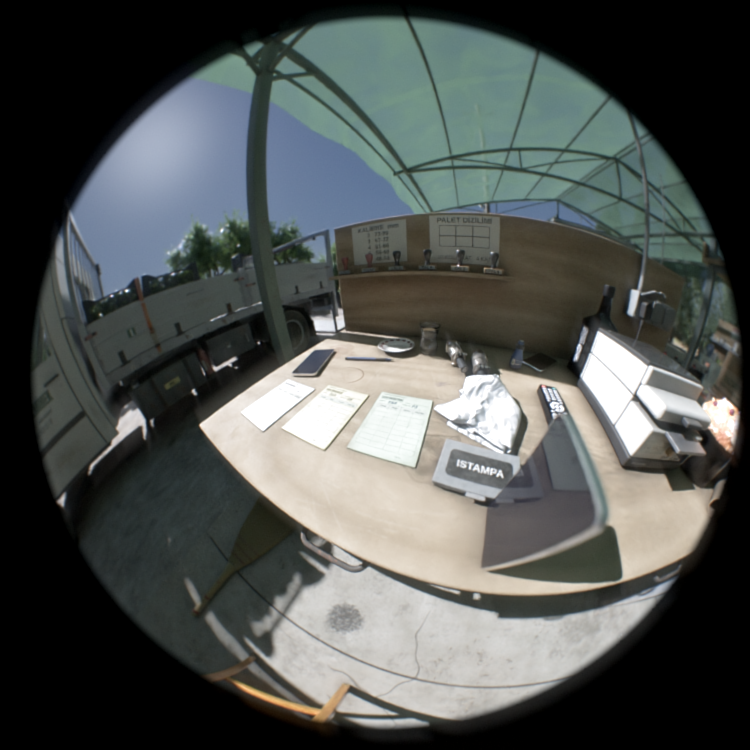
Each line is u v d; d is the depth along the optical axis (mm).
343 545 142
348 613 365
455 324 579
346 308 710
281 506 175
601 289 309
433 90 517
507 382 380
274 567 497
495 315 510
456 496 185
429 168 1932
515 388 358
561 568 77
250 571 446
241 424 299
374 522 166
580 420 245
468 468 202
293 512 171
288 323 2284
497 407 280
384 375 437
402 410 325
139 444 893
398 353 540
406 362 488
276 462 233
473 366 409
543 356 469
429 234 466
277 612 312
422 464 230
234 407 344
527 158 1388
